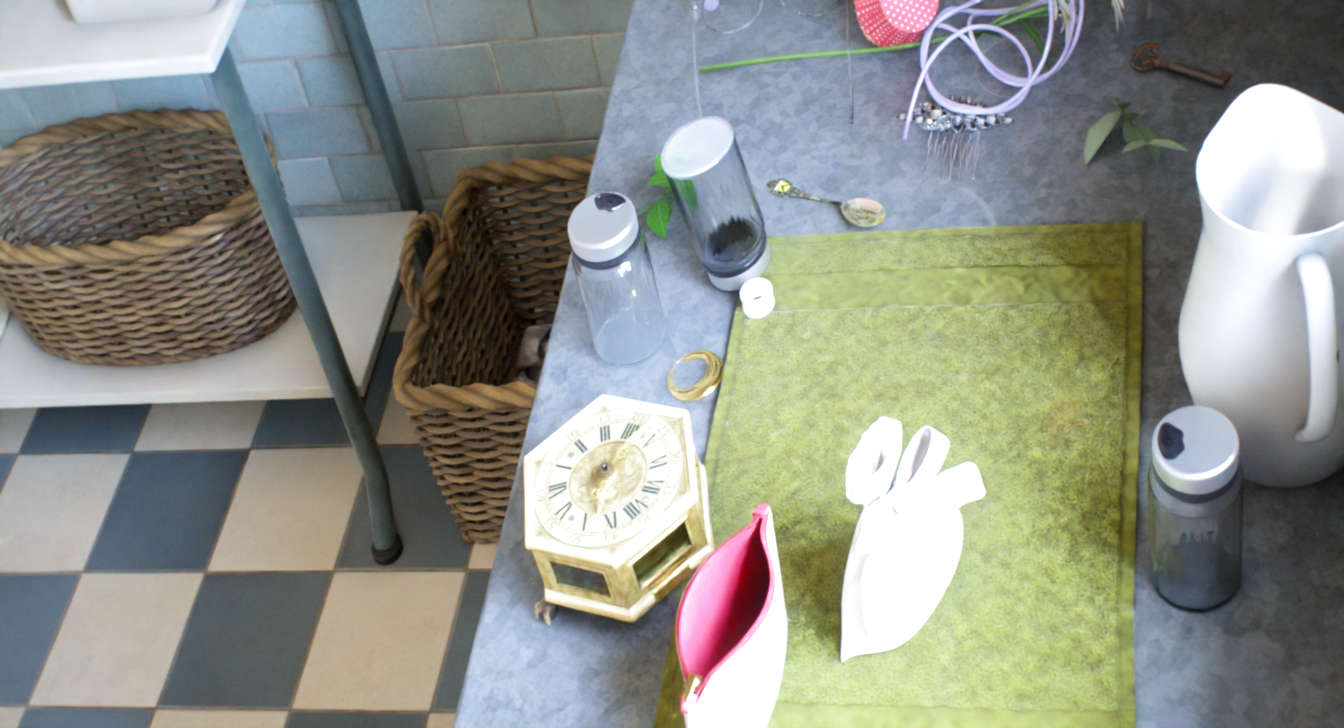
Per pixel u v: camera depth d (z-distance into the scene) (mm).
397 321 2941
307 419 2845
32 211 2734
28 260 2523
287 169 2861
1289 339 1158
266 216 2326
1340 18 1523
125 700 2573
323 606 2607
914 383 1363
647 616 1286
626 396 1421
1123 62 1543
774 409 1375
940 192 1491
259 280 2693
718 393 1403
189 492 2799
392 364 2883
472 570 2592
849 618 1201
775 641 1163
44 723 2576
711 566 1177
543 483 1288
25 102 2867
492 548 2609
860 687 1210
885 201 1497
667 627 1277
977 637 1216
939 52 1599
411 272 2502
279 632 2592
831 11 1665
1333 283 1143
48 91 2843
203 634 2618
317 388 2548
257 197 2314
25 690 2620
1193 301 1209
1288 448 1203
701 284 1480
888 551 1167
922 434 1166
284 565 2668
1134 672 1181
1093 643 1194
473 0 2614
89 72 2154
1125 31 1567
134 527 2777
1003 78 1543
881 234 1467
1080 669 1184
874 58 1612
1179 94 1505
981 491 1239
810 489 1321
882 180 1513
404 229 2717
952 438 1324
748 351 1417
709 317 1456
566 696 1258
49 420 2963
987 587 1239
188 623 2636
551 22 2616
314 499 2737
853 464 1165
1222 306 1176
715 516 1323
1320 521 1223
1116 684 1172
